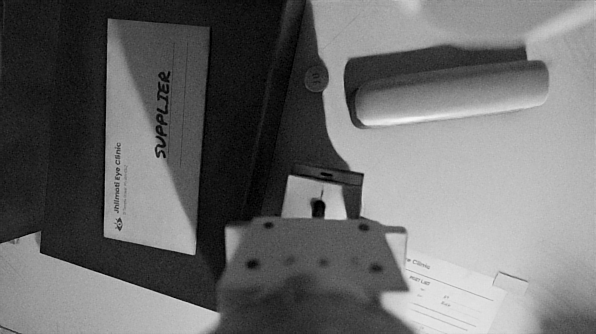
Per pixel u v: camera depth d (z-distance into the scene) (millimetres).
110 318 407
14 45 318
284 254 171
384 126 308
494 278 316
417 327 337
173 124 345
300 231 200
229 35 324
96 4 344
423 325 336
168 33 332
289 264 160
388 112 255
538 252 306
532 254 307
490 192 306
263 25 316
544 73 247
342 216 248
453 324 330
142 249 379
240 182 345
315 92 319
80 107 366
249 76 326
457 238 317
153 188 361
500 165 301
